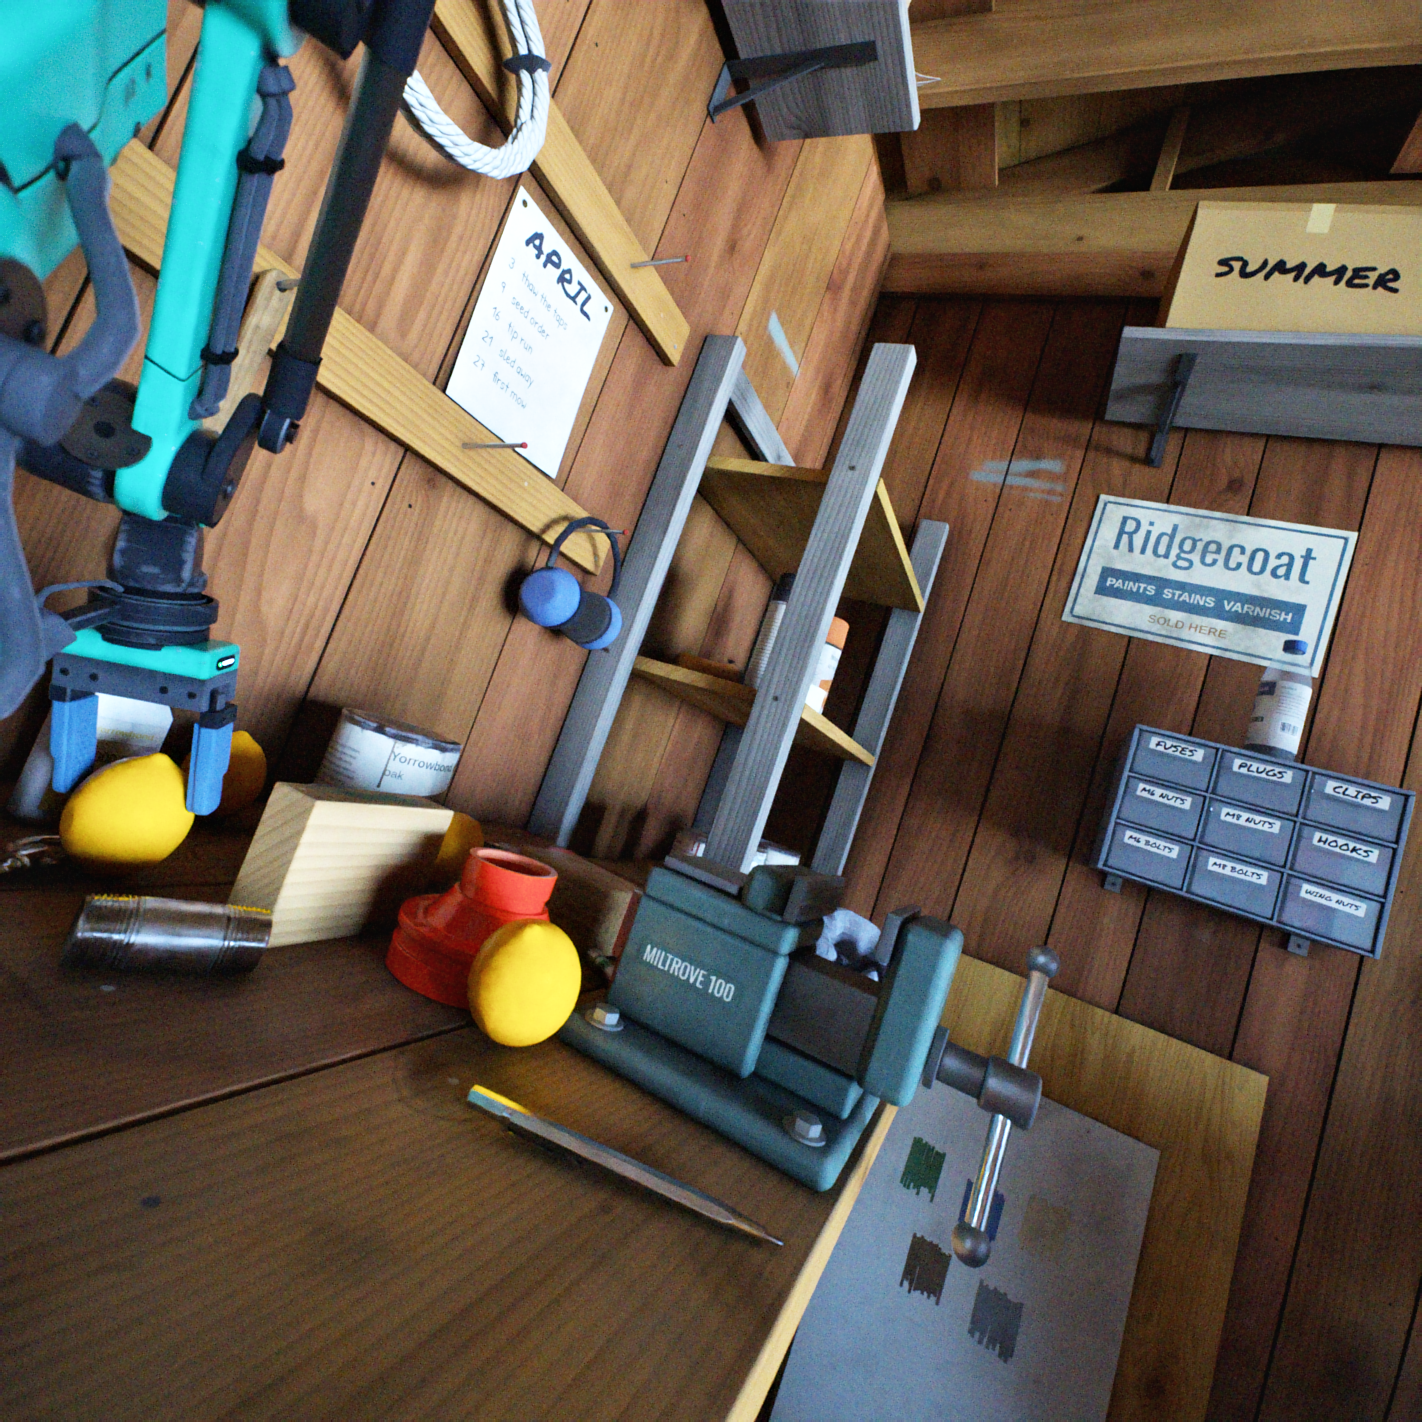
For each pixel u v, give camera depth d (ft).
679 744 4.880
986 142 5.479
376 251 2.199
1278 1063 3.949
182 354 0.883
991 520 5.270
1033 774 4.762
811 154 4.416
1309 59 3.814
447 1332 0.674
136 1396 0.535
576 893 1.911
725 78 3.461
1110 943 4.374
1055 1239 3.934
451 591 2.802
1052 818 4.658
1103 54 4.233
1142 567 4.796
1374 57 3.706
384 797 1.552
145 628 1.253
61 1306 0.581
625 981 1.422
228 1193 0.747
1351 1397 3.544
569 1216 0.884
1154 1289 3.775
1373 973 3.887
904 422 5.718
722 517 4.548
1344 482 4.476
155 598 1.260
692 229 3.557
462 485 2.680
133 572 1.232
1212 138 5.453
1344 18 3.746
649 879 1.455
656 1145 1.107
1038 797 4.718
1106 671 4.739
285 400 1.044
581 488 3.324
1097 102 5.543
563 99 2.669
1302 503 4.535
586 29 2.681
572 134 2.662
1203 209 4.233
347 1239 0.740
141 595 1.250
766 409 4.753
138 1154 0.758
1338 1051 3.869
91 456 0.906
